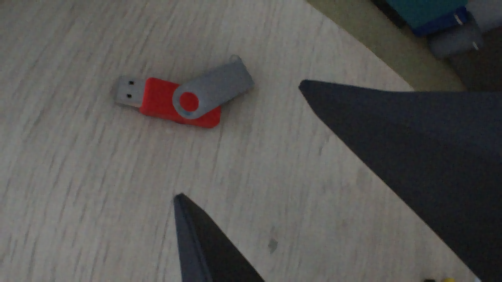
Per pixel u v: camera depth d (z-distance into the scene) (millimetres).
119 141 130
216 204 151
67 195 113
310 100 80
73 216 112
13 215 98
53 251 105
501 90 2358
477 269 64
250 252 156
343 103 64
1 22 106
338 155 212
